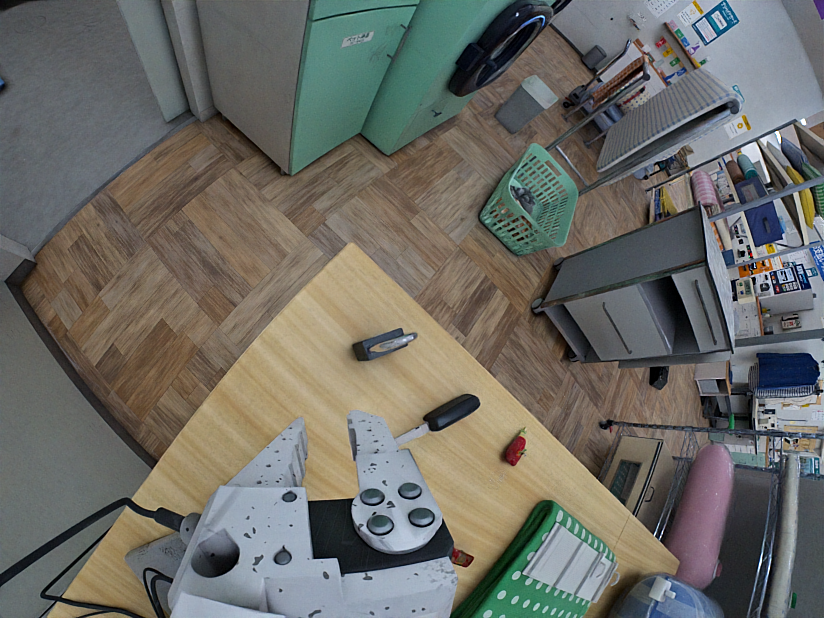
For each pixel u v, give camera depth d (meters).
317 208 1.046
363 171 1.150
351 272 0.294
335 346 0.276
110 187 0.699
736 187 1.459
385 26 0.555
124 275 0.708
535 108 1.369
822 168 0.914
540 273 1.460
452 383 0.318
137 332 0.708
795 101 1.457
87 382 0.593
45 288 0.552
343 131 0.980
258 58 0.540
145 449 0.649
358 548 0.054
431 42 0.655
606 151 1.348
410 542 0.051
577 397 1.443
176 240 0.809
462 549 0.285
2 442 0.229
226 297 0.866
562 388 1.399
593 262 1.174
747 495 0.742
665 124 0.868
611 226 1.958
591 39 2.777
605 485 1.153
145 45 0.482
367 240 1.106
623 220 2.103
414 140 1.291
